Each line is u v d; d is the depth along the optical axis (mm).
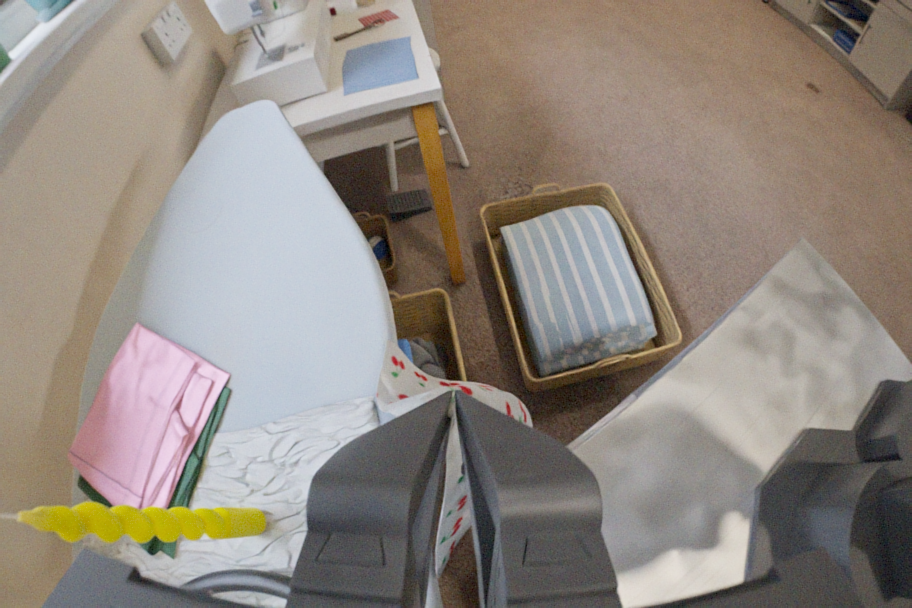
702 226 1323
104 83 443
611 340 1067
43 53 284
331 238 359
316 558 59
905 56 1262
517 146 1587
